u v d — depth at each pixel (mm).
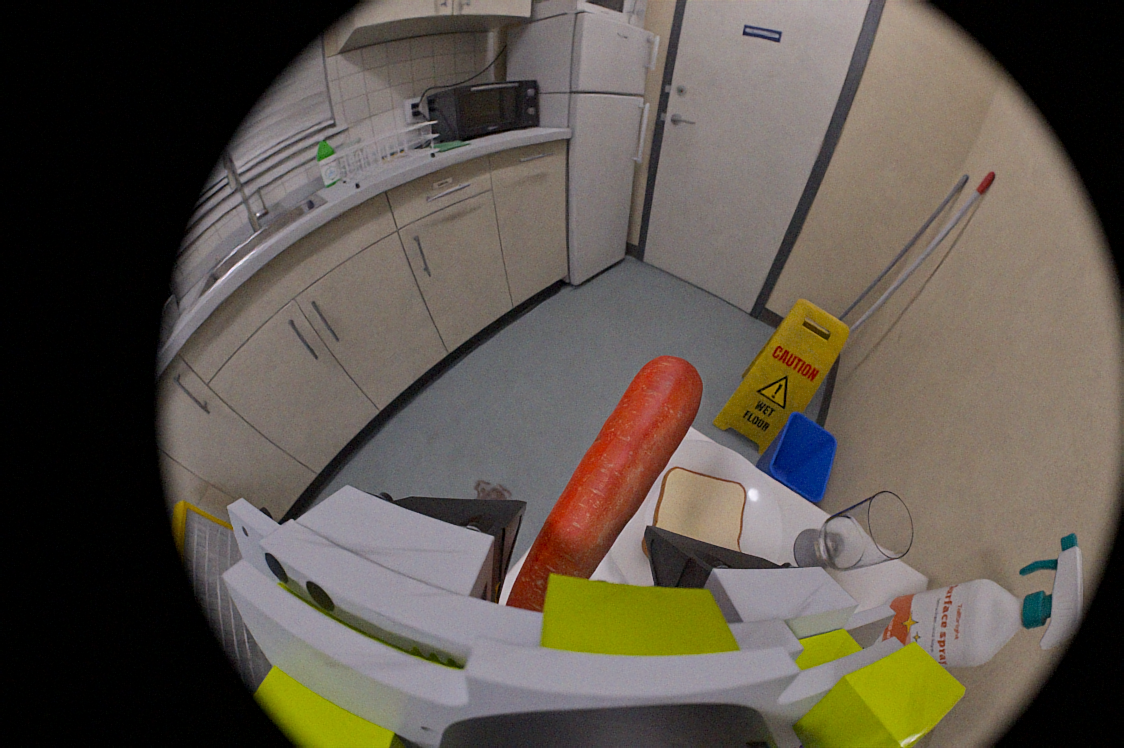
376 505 51
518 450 1110
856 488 698
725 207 1410
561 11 540
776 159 1084
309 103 321
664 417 135
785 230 1314
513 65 794
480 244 1022
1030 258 254
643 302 1715
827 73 657
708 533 301
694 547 101
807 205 1159
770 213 1297
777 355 1003
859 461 764
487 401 1211
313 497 795
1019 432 239
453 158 674
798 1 441
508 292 1314
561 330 1503
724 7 599
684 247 1729
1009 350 305
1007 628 95
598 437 138
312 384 648
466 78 780
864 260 1168
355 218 542
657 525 300
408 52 476
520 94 813
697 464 355
